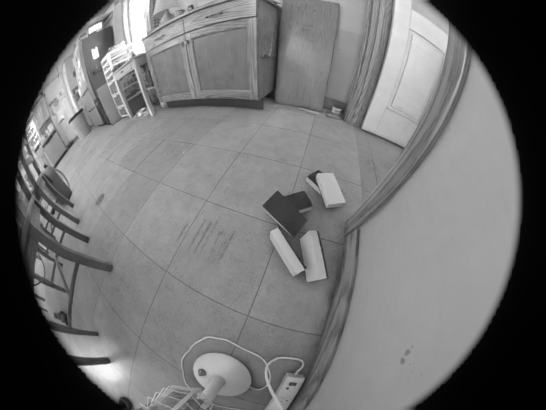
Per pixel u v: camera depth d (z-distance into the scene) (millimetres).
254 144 763
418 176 189
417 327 82
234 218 522
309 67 817
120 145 874
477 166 53
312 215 533
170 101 1079
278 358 266
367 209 361
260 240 479
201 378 190
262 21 479
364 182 631
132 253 417
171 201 557
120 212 514
